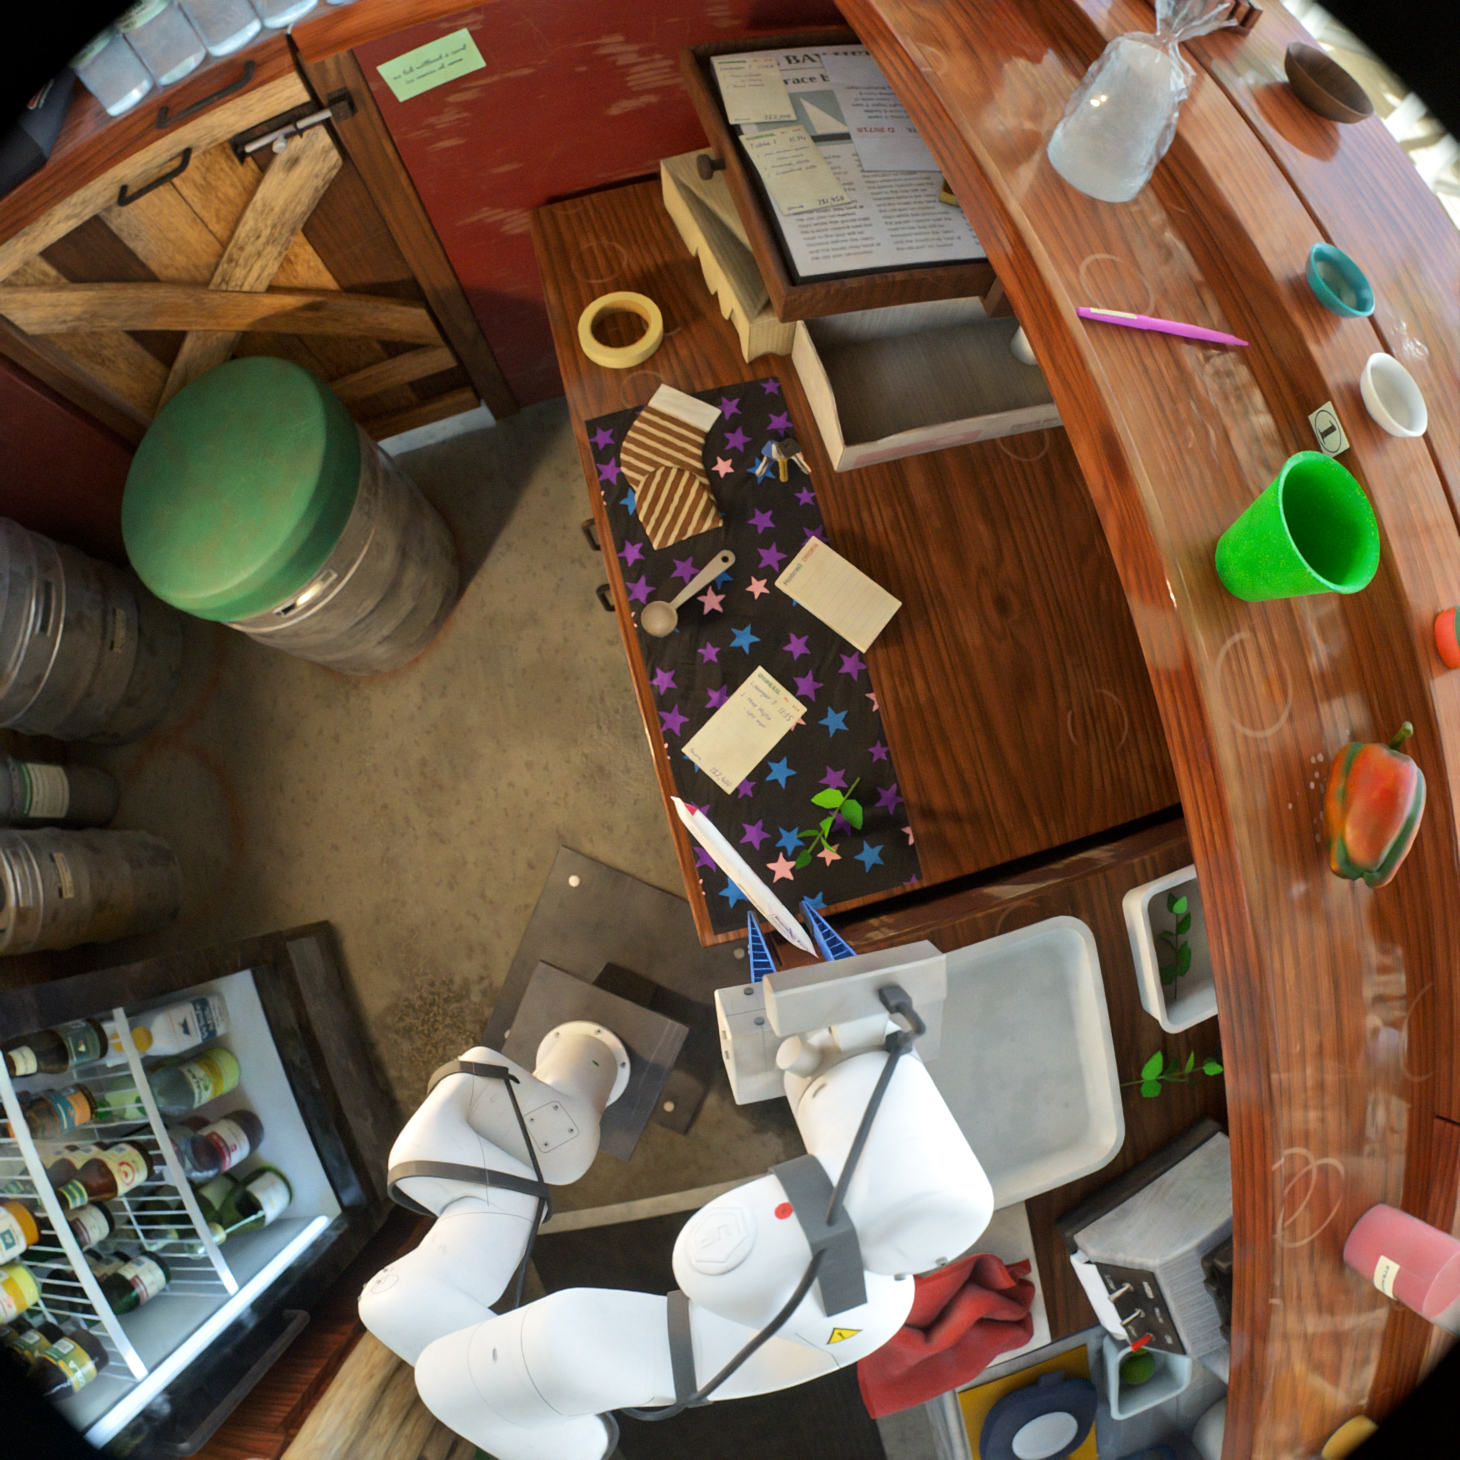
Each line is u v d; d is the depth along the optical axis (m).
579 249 0.995
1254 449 0.487
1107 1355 0.724
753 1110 1.531
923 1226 0.326
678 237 0.997
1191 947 0.789
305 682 1.597
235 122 0.651
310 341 1.186
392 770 1.583
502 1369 0.381
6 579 0.997
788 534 0.959
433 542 1.448
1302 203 0.475
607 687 1.599
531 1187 0.697
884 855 0.929
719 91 0.734
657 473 0.960
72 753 1.579
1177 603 0.469
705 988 1.540
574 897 1.553
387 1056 1.533
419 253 1.048
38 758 1.450
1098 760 0.940
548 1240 1.498
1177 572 0.470
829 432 0.933
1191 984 0.785
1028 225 0.492
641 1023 1.082
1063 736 0.942
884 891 0.926
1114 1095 0.748
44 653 1.131
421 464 1.637
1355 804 0.416
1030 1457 0.674
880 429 0.968
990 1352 0.695
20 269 0.680
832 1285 0.331
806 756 0.937
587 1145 0.782
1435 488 0.447
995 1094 0.776
